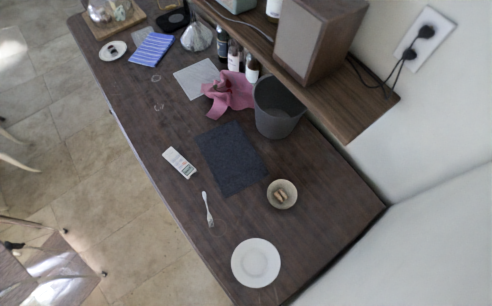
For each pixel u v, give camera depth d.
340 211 0.944
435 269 0.361
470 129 0.548
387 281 0.454
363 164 1.010
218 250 0.862
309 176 0.996
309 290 0.804
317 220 0.925
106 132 2.086
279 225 0.911
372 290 0.469
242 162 1.000
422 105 0.631
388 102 0.664
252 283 0.802
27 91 2.232
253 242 0.859
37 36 2.567
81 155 1.982
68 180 1.883
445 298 0.290
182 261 1.707
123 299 1.563
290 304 0.806
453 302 0.275
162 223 1.808
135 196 1.875
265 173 0.986
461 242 0.367
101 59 1.200
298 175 0.995
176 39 1.277
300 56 0.589
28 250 1.635
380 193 1.011
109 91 1.115
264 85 0.972
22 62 2.390
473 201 0.447
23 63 2.385
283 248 0.878
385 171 0.915
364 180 1.002
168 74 1.170
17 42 2.510
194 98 1.116
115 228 1.762
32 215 1.742
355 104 0.651
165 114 1.075
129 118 1.058
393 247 0.587
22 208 1.757
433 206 0.599
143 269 1.661
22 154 1.948
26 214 1.741
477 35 0.441
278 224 0.912
